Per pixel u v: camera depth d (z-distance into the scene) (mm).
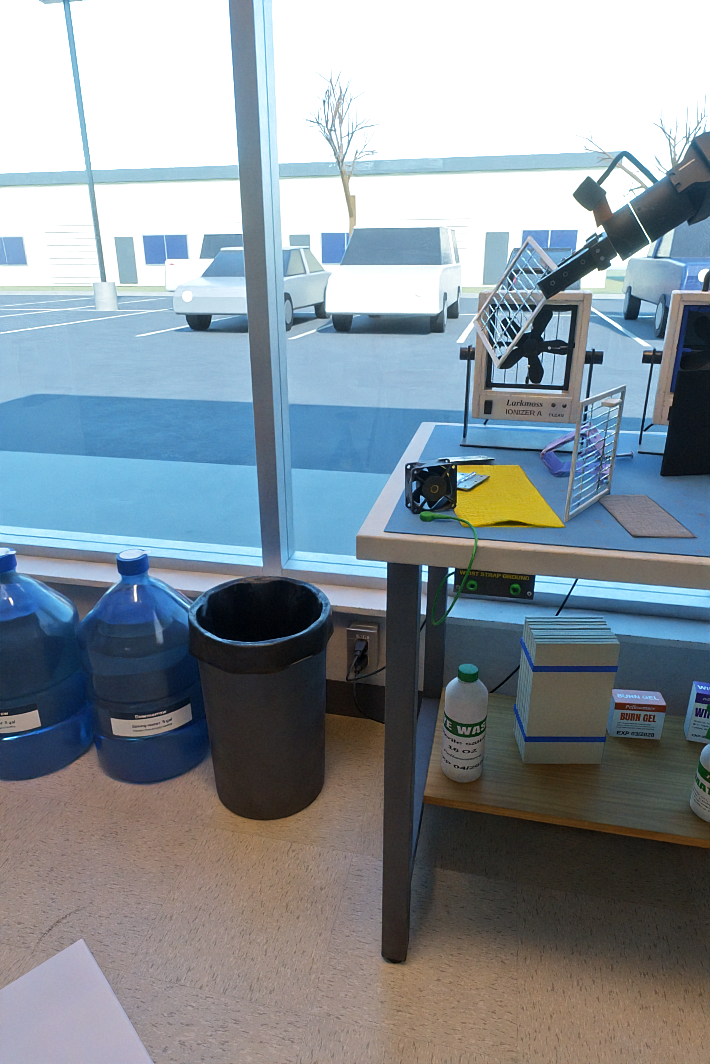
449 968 1081
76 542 1822
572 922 1155
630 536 765
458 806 1168
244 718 1266
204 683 1300
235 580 1421
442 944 1119
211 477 3547
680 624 1462
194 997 1041
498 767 1239
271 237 1420
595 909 1178
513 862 1271
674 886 1221
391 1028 998
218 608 1390
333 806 1403
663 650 1439
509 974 1072
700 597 1509
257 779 1324
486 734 1326
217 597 1387
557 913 1171
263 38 1296
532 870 1254
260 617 1442
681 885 1222
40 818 1377
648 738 1310
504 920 1159
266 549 1653
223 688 1254
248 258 1408
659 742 1301
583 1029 995
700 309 1006
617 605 1509
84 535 1868
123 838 1328
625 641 1429
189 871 1256
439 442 1162
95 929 1148
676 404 934
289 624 1430
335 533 2813
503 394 1102
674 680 1458
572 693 1190
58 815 1384
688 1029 994
